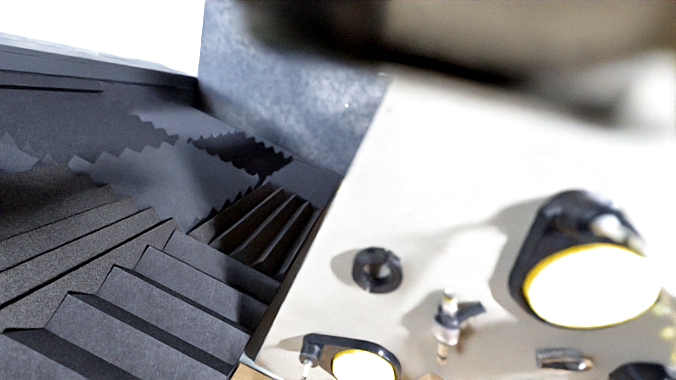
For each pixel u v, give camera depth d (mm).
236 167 714
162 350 256
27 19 1082
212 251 393
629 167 123
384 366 222
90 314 257
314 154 1039
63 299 269
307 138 1015
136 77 782
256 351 330
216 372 256
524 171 135
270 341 270
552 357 179
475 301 182
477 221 154
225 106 1038
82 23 1029
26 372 210
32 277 272
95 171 441
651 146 118
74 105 608
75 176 429
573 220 122
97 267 302
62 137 498
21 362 211
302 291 222
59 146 466
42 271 280
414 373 235
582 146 124
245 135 965
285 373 293
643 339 163
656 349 164
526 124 126
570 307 152
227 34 910
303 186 755
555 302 153
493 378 213
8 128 451
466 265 170
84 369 222
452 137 136
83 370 220
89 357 242
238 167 724
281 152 947
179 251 389
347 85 890
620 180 127
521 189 140
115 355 252
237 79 975
